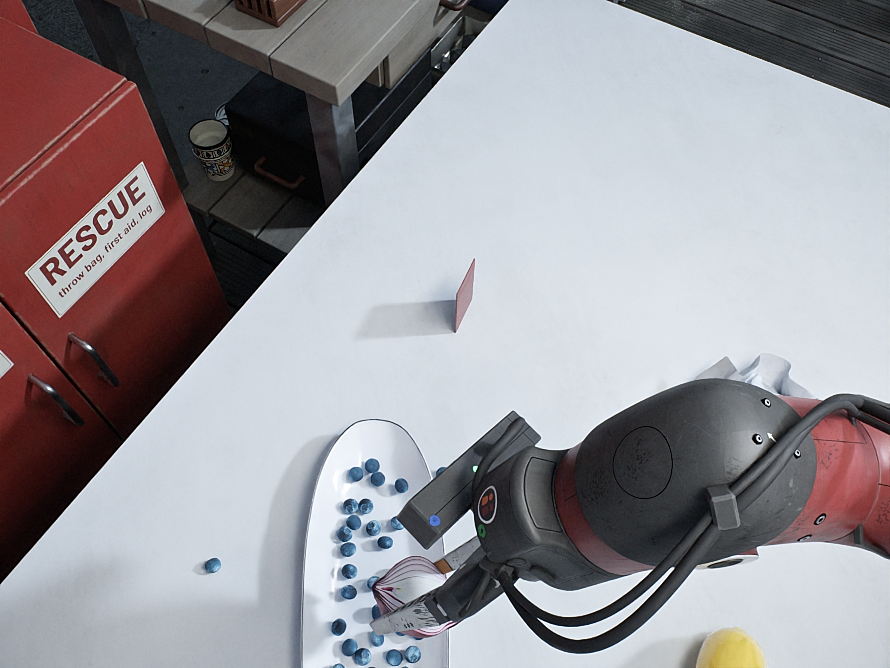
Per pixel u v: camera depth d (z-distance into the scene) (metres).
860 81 2.334
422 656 0.761
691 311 0.978
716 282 1.000
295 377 0.928
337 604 0.787
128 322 1.359
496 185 1.077
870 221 1.051
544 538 0.456
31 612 0.794
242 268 1.982
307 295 0.985
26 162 1.044
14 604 0.797
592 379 0.930
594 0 1.272
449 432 0.895
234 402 0.911
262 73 1.656
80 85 1.116
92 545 0.828
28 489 1.329
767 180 1.085
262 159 1.665
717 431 0.389
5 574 1.381
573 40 1.224
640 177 1.086
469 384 0.925
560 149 1.111
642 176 1.087
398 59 1.312
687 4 2.502
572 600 0.804
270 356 0.942
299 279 0.997
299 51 1.140
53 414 1.296
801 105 1.158
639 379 0.930
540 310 0.977
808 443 0.410
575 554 0.463
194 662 0.771
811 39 2.424
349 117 1.252
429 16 1.339
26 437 1.264
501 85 1.174
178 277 1.427
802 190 1.077
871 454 0.445
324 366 0.936
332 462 0.845
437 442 0.889
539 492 0.468
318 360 0.940
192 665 0.770
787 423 0.405
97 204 1.164
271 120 1.589
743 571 0.819
